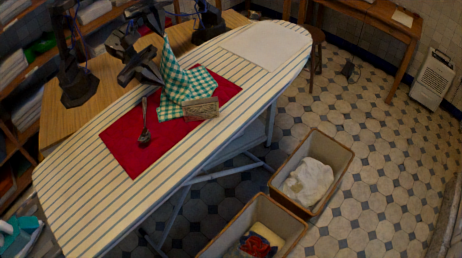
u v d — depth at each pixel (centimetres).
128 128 67.3
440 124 174.5
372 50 225.2
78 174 56.8
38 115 131.6
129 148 62.7
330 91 203.1
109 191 54.2
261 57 87.5
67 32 134.1
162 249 121.7
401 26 142.9
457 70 157.2
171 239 126.2
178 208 112.1
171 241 125.4
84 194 53.0
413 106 190.4
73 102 87.5
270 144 166.0
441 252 87.1
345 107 190.6
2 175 120.0
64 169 57.5
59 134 77.4
